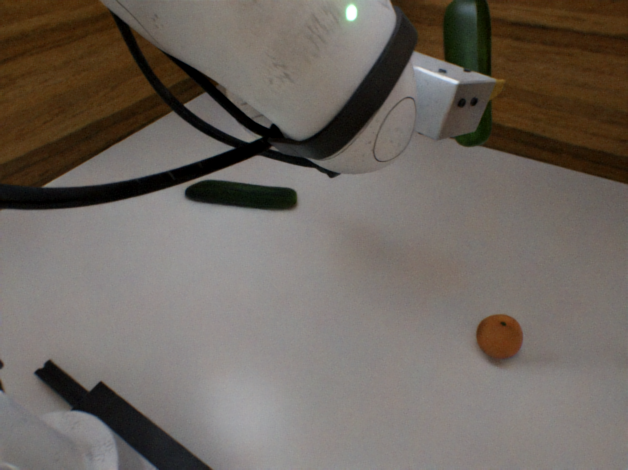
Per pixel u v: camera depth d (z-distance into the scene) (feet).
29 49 2.100
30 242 2.058
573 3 1.861
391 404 1.403
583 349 1.525
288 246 1.971
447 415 1.369
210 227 2.090
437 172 2.362
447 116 0.906
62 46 2.230
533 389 1.422
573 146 2.249
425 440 1.315
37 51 2.135
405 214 2.108
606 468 1.239
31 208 0.528
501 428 1.333
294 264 1.886
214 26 0.434
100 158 2.601
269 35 0.445
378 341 1.580
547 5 1.918
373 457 1.284
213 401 1.433
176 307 1.733
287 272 1.852
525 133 2.347
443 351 1.540
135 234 2.073
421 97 0.931
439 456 1.279
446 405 1.393
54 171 2.433
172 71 2.911
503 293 1.724
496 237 1.965
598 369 1.466
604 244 1.906
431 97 0.912
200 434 1.354
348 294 1.750
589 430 1.319
